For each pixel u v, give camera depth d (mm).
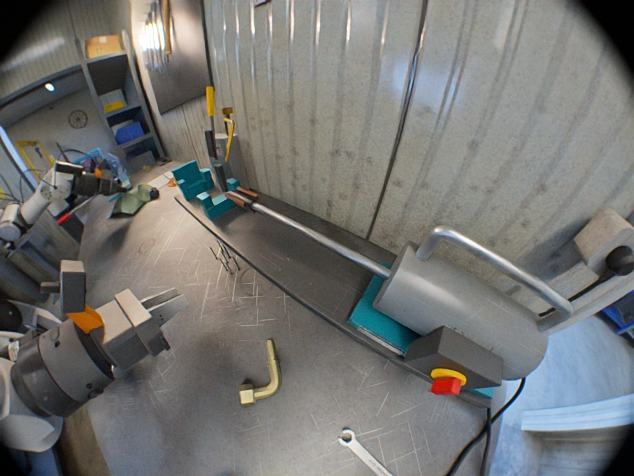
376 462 124
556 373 547
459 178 216
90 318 89
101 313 115
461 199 233
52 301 820
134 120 1216
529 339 101
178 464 101
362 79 205
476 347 127
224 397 181
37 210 168
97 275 290
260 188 580
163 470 87
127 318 124
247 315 273
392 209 337
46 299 792
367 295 262
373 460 126
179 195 523
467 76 119
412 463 118
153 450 103
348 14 133
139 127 810
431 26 98
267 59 251
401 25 116
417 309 165
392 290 176
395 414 170
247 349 234
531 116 93
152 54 376
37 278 730
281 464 127
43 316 172
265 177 525
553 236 139
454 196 239
